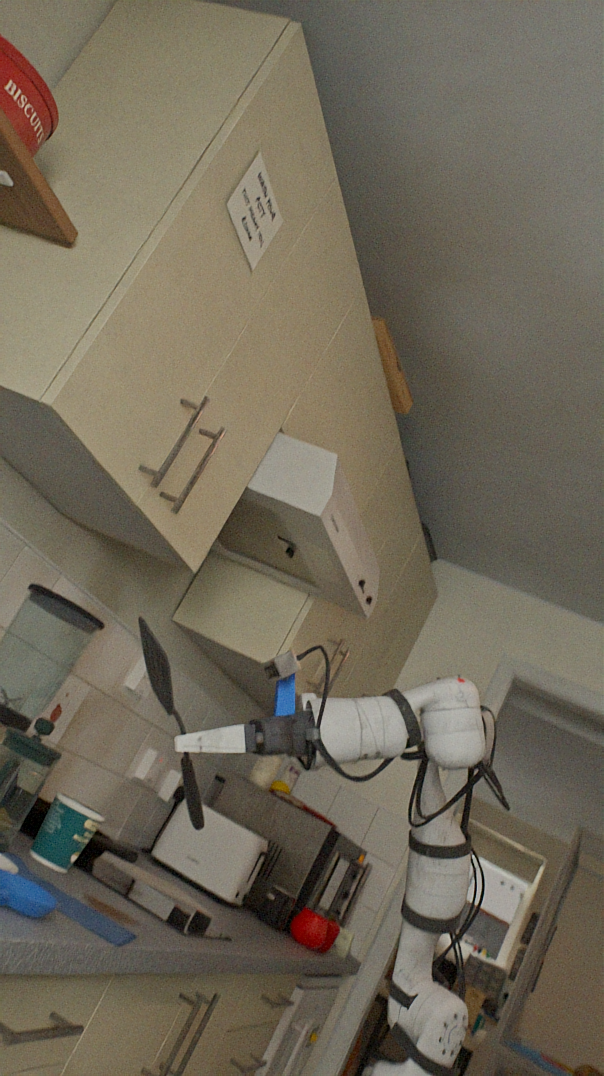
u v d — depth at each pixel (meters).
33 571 1.877
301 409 1.912
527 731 4.370
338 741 1.063
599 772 4.381
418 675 3.487
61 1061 1.375
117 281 1.298
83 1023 1.393
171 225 1.325
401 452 2.574
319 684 2.552
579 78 1.452
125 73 1.465
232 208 1.432
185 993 1.758
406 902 1.428
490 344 2.188
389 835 3.277
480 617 3.527
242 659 2.460
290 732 1.048
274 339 1.705
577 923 7.370
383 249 2.068
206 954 1.651
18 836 1.764
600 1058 6.999
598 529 2.762
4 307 1.321
